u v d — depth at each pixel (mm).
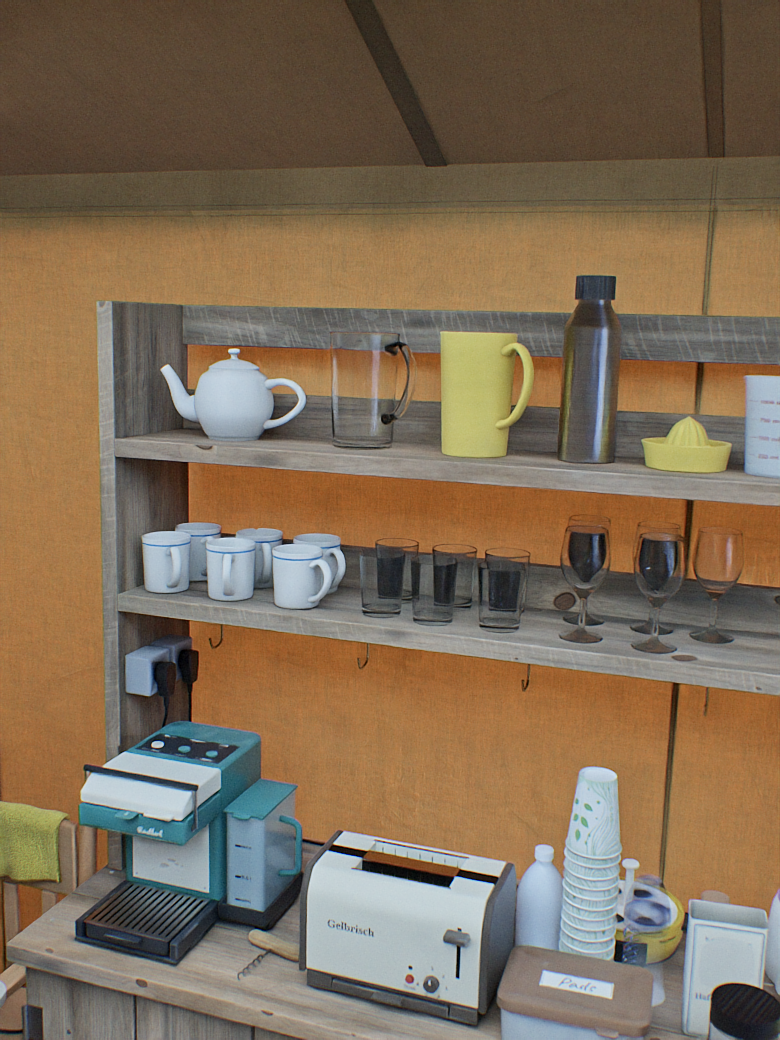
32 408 2171
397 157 1801
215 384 1731
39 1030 1700
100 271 2055
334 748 2054
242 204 1934
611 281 1552
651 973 1483
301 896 1538
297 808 2090
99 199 2030
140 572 1861
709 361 1632
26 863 2061
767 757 1792
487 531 1870
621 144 1660
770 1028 1304
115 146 1902
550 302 1766
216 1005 1542
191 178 1959
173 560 1764
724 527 1737
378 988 1546
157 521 1899
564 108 1588
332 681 2031
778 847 1808
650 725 1844
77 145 1921
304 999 1542
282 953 1633
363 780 2048
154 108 1755
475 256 1805
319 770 2066
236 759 1738
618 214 1719
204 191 1955
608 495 1795
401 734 1996
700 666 1493
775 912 1596
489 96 1591
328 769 2063
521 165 1759
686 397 1736
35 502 2205
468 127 1681
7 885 2111
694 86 1489
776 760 1787
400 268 1863
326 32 1504
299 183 1891
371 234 1869
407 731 1990
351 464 1620
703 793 1819
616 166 1710
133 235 2020
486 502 1863
